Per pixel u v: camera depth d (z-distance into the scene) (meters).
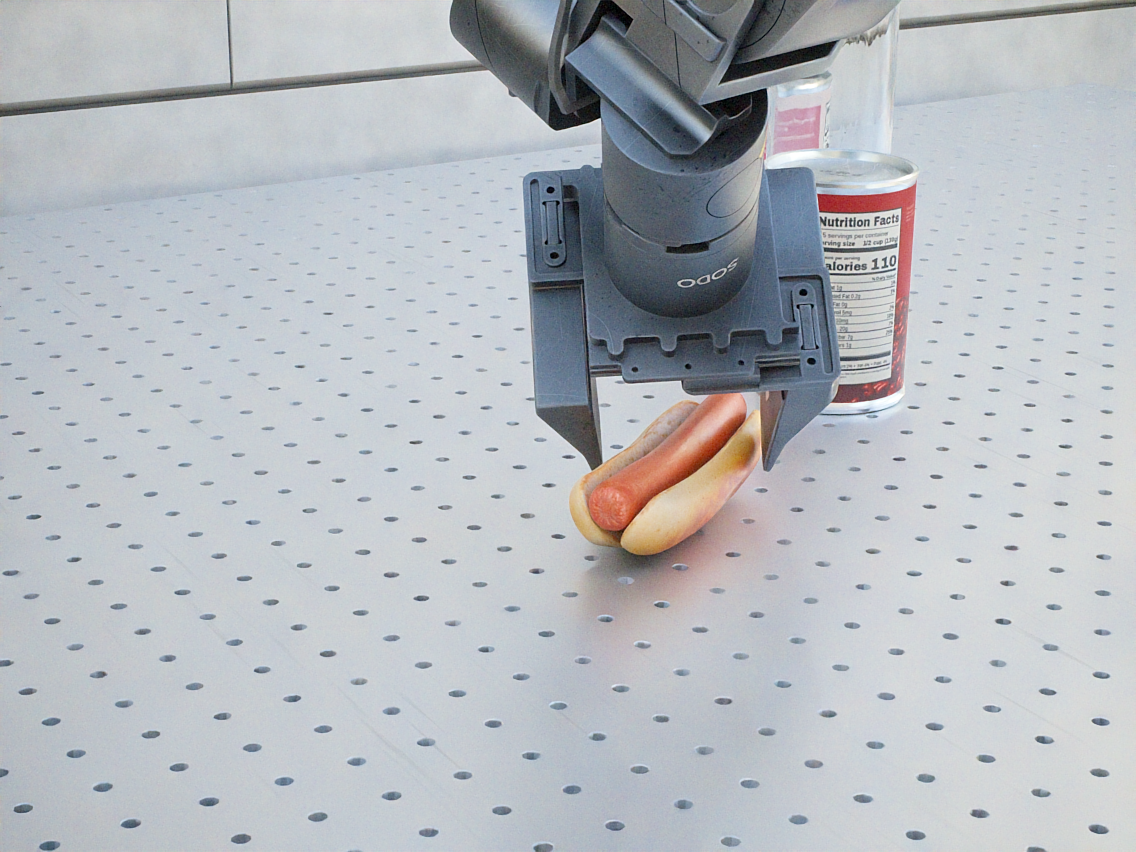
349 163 1.533
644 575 0.821
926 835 0.641
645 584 0.813
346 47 1.504
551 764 0.680
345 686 0.731
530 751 0.689
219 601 0.796
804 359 0.808
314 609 0.790
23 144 1.408
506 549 0.849
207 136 1.471
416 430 0.974
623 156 0.711
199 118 1.464
